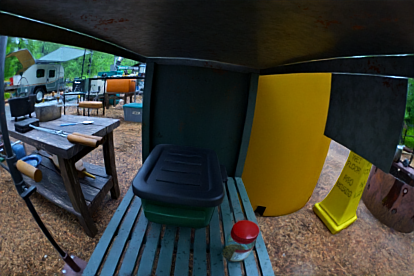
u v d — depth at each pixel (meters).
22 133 0.363
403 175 0.573
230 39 0.306
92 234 0.492
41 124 0.514
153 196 0.362
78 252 0.379
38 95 3.691
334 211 0.644
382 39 0.064
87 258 0.374
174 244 0.366
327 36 0.142
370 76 0.125
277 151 0.727
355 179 0.561
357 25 0.077
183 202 0.365
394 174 0.696
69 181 0.406
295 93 0.643
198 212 0.383
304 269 0.403
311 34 0.161
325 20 0.106
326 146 0.744
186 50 0.482
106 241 0.299
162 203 0.387
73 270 0.272
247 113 0.669
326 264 0.381
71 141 0.411
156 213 0.359
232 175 0.787
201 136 0.735
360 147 0.154
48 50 18.154
